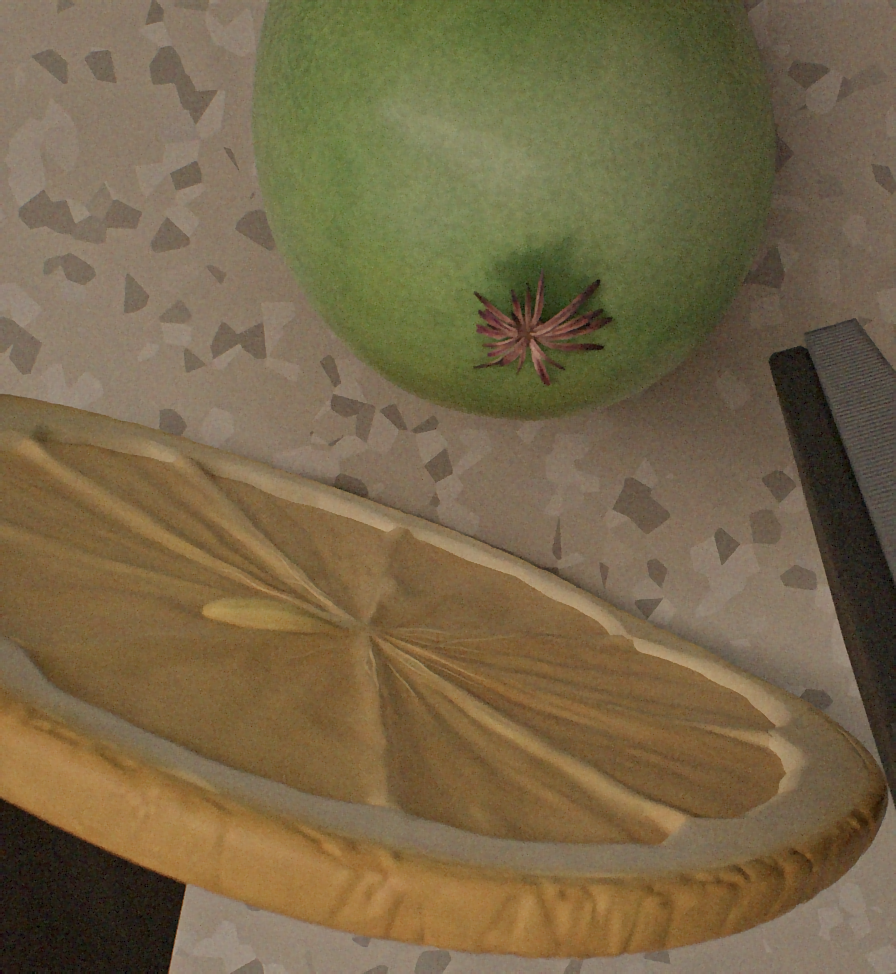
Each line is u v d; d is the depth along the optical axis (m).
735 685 0.105
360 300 0.088
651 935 0.072
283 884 0.066
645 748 0.090
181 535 0.095
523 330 0.086
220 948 0.122
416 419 0.115
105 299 0.114
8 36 0.111
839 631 0.116
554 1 0.085
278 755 0.074
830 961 0.121
